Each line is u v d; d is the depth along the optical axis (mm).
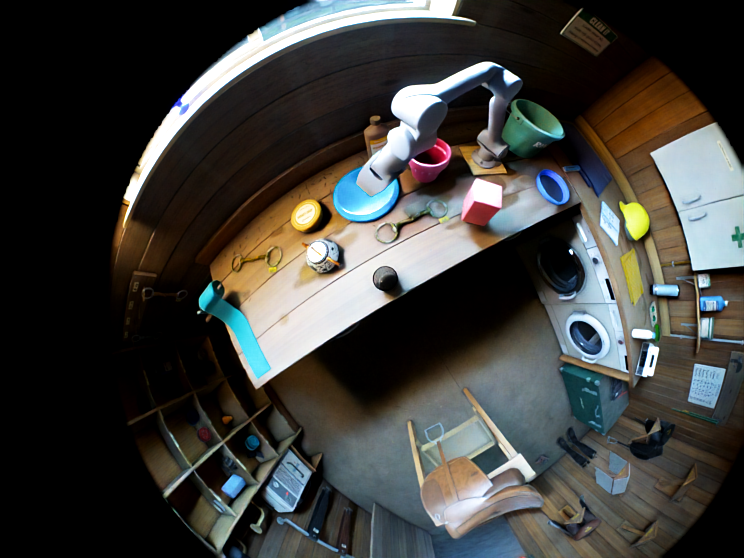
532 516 1260
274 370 515
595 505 921
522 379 1679
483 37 174
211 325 760
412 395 1500
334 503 1158
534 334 1692
